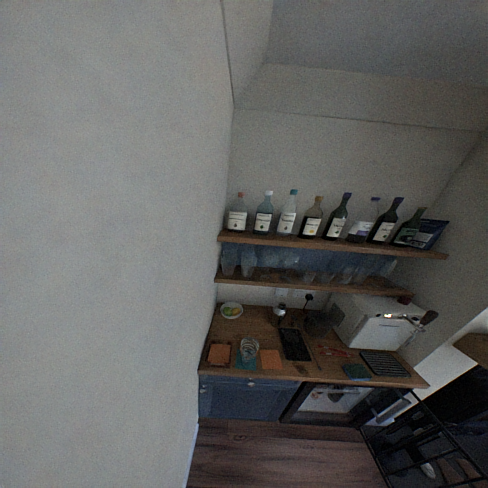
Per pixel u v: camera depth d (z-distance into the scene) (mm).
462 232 653
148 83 140
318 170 715
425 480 850
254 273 860
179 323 332
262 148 681
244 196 699
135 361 186
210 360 684
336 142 665
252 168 717
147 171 157
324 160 697
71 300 101
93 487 146
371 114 608
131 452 208
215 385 764
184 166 242
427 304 734
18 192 71
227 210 809
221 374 668
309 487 804
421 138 653
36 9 68
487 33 368
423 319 610
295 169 715
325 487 807
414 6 332
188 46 201
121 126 119
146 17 127
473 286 602
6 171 66
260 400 832
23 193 72
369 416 891
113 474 175
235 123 643
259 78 533
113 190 120
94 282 116
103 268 122
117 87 111
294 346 797
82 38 86
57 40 76
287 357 747
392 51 427
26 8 65
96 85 97
